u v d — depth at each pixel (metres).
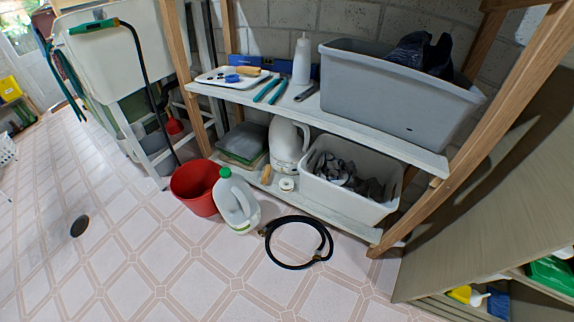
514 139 0.262
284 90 0.536
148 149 0.995
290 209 0.851
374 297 0.568
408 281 0.512
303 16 0.517
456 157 0.297
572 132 0.130
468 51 0.319
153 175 0.823
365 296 0.575
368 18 0.423
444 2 0.283
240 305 0.569
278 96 0.493
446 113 0.273
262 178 0.749
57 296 0.473
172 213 0.826
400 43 0.300
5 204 0.763
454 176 0.300
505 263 0.195
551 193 0.150
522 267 0.252
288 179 0.761
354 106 0.385
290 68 0.622
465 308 0.420
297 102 0.480
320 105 0.440
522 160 0.228
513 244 0.195
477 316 0.385
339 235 0.756
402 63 0.296
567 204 0.121
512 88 0.158
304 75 0.536
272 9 0.546
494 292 0.423
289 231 0.776
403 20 0.374
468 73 0.330
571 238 0.105
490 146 0.223
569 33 0.079
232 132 0.860
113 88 0.507
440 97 0.262
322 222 0.802
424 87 0.270
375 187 0.739
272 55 0.681
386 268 0.640
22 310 0.387
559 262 0.216
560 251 0.165
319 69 0.623
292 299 0.585
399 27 0.393
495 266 0.214
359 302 0.562
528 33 0.202
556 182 0.146
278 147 0.712
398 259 0.660
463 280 0.279
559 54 0.096
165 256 0.680
